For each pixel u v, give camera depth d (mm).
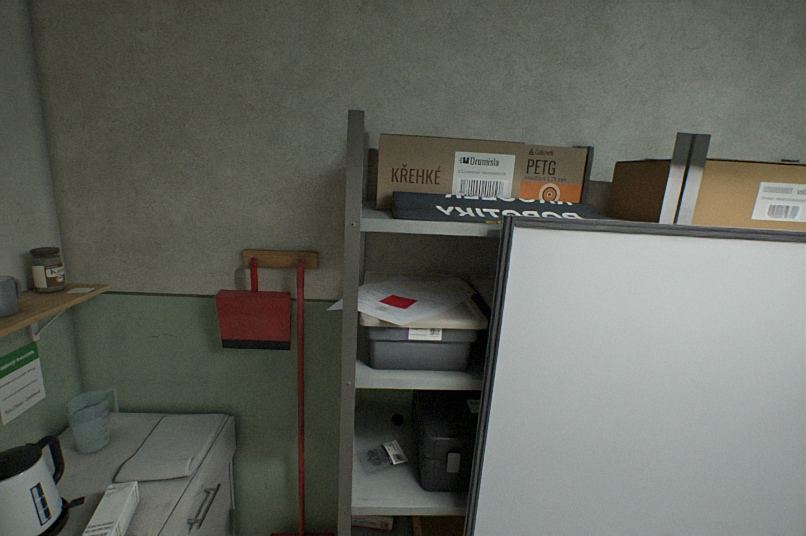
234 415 1453
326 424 1481
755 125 1297
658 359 879
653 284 837
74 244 1277
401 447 1231
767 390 902
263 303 1255
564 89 1240
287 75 1191
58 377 1286
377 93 1216
